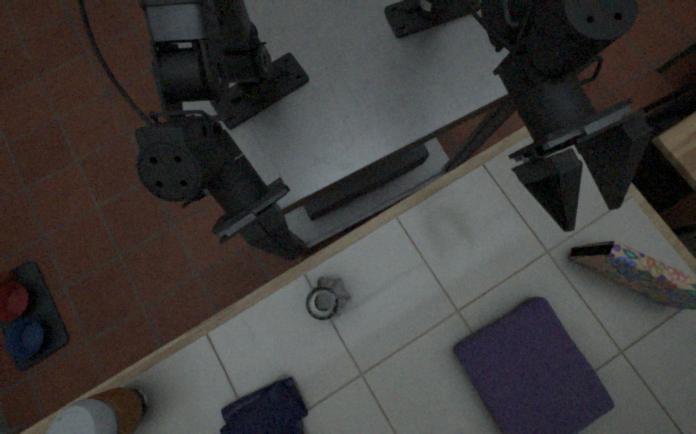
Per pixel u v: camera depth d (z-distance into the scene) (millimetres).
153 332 1295
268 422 502
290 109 630
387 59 648
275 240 422
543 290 571
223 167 371
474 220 599
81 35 1588
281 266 1339
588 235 590
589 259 534
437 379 545
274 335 564
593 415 495
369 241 595
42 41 1585
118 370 1268
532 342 517
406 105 627
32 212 1407
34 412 1243
